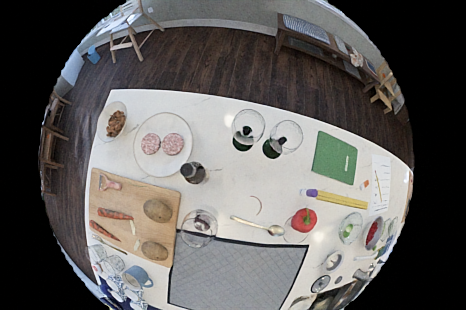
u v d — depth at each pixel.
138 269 0.474
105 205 0.514
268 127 0.576
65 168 1.464
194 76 1.592
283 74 1.603
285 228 0.533
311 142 0.571
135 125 0.577
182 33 1.691
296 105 1.556
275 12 1.268
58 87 1.239
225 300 0.488
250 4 1.225
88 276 1.242
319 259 0.514
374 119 1.563
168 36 1.688
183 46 1.654
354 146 0.571
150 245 0.457
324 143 0.559
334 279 0.494
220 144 0.568
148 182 0.551
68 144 1.506
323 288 0.480
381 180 0.551
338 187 0.550
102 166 0.557
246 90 1.571
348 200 0.540
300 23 1.165
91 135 1.517
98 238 0.516
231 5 1.290
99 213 0.474
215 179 0.554
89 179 0.549
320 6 0.826
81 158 1.482
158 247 0.459
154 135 0.547
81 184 1.443
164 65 1.617
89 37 1.249
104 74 1.630
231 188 0.550
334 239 0.523
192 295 0.490
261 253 0.513
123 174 0.554
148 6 1.177
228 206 0.543
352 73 1.462
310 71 1.619
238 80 1.585
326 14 0.926
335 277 0.495
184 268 0.506
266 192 0.549
